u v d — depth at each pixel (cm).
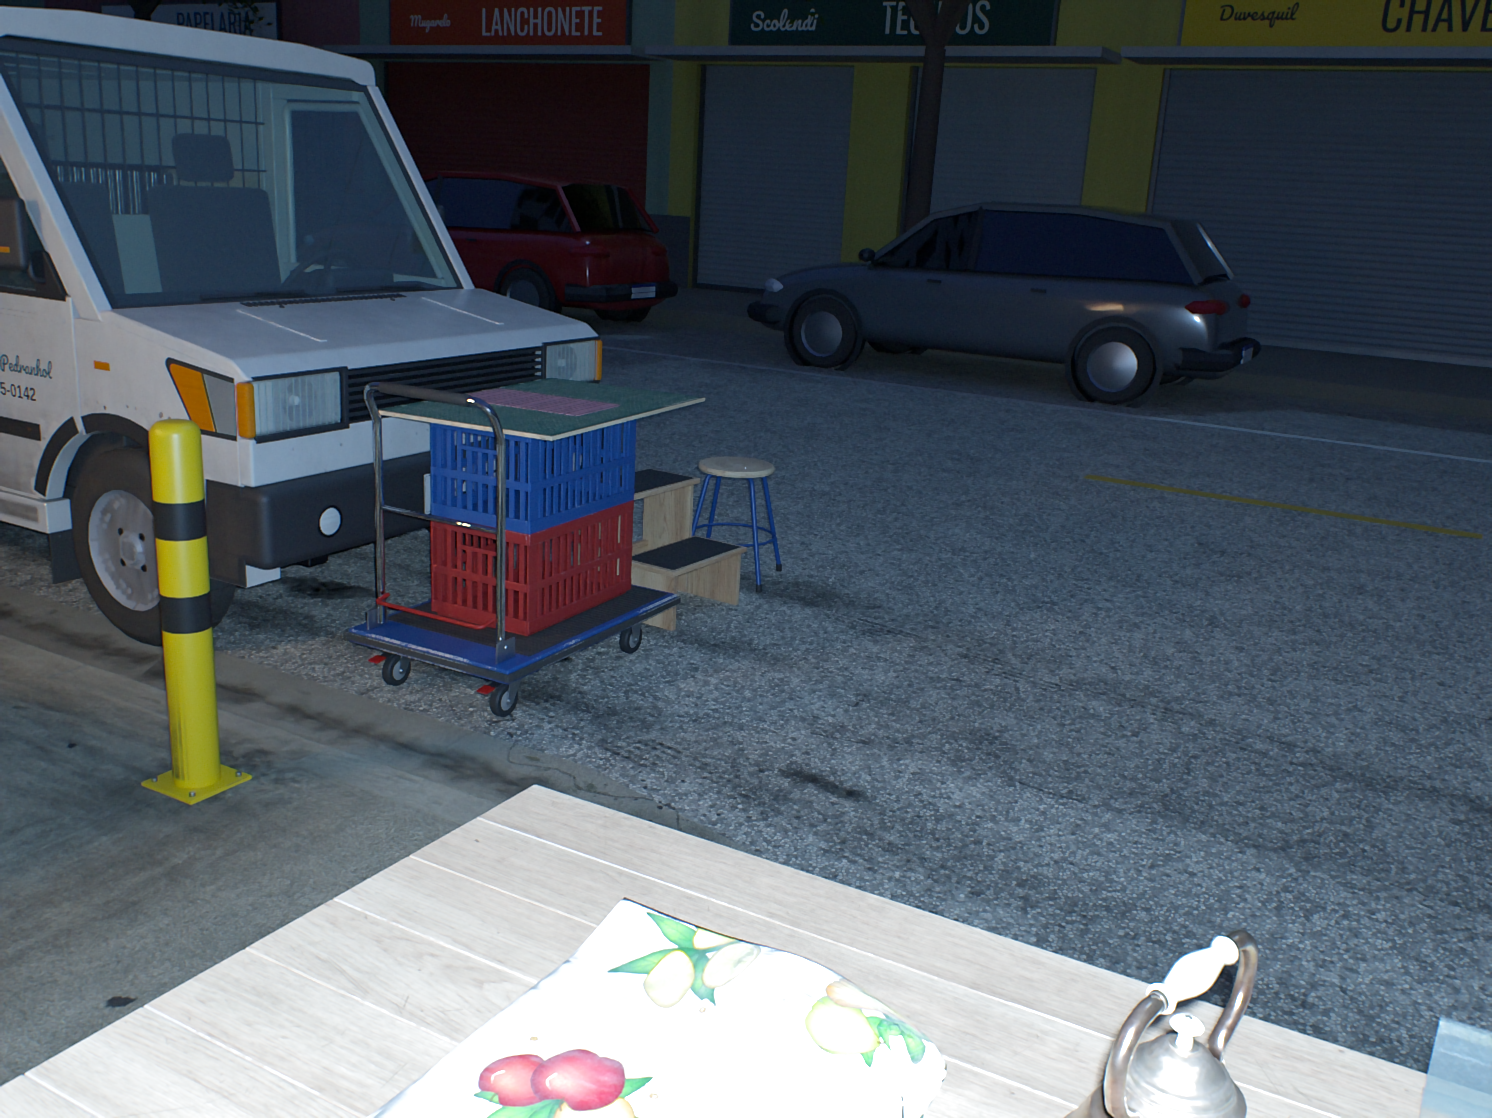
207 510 379.4
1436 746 392.5
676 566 453.0
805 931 139.1
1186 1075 88.2
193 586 308.6
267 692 383.7
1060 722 394.6
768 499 520.5
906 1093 114.5
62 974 247.9
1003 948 137.9
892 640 458.3
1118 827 330.1
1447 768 377.1
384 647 378.4
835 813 329.1
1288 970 271.9
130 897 274.7
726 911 142.0
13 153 389.5
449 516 388.0
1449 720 413.6
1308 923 290.4
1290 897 301.0
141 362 381.0
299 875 286.8
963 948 137.5
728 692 403.3
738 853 154.4
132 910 270.0
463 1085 111.6
